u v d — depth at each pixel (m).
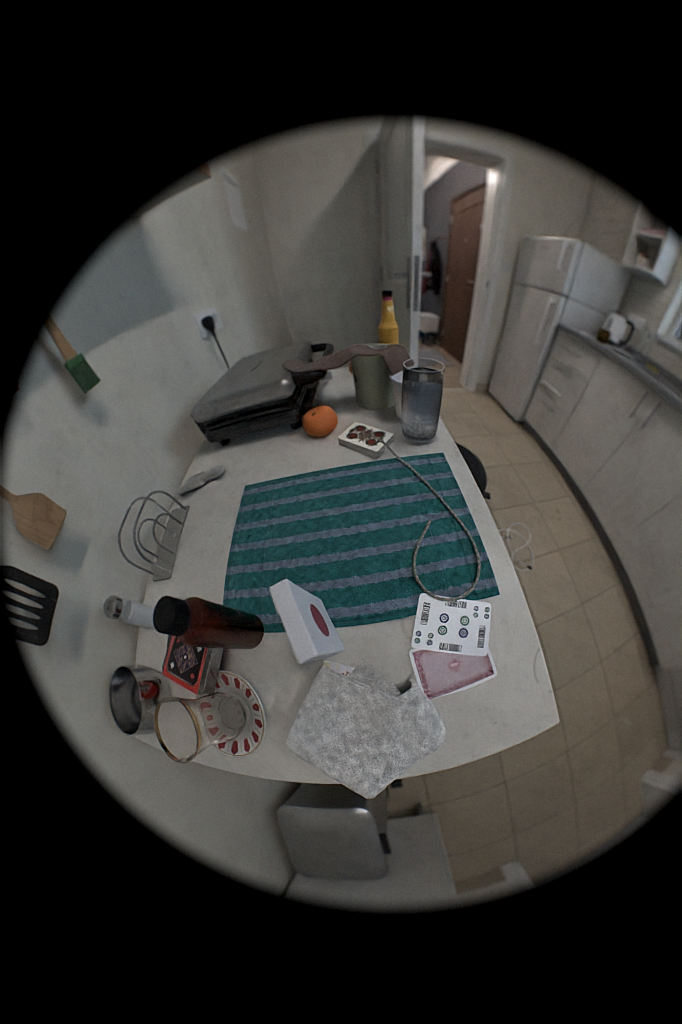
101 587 0.159
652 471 0.636
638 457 0.701
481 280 1.129
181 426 0.378
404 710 0.152
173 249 0.173
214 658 0.171
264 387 0.318
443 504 0.306
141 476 0.267
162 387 0.300
